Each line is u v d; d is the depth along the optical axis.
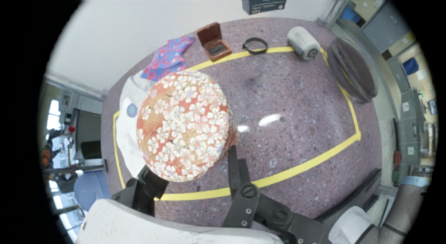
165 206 0.198
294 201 0.184
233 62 0.229
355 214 0.103
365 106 0.194
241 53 0.231
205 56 0.237
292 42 0.204
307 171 0.191
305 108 0.207
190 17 0.200
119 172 0.217
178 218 0.192
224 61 0.231
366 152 0.177
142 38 0.186
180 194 0.200
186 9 0.166
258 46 0.232
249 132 0.208
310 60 0.221
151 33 0.189
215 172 0.203
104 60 0.143
